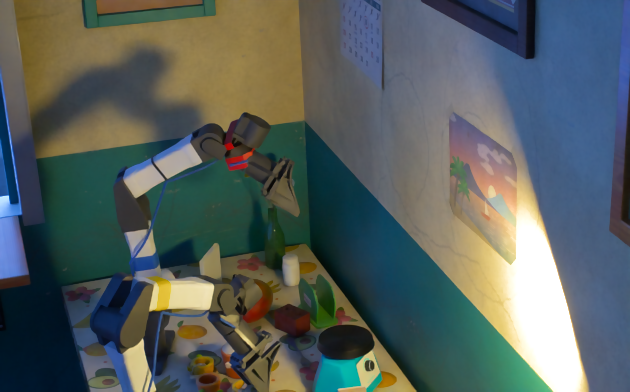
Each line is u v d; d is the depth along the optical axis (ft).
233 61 10.738
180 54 10.574
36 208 10.415
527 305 6.938
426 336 8.744
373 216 9.537
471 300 7.774
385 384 9.084
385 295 9.552
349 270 10.450
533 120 6.488
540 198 6.553
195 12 10.421
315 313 9.903
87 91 10.457
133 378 7.665
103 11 10.228
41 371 11.312
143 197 9.211
